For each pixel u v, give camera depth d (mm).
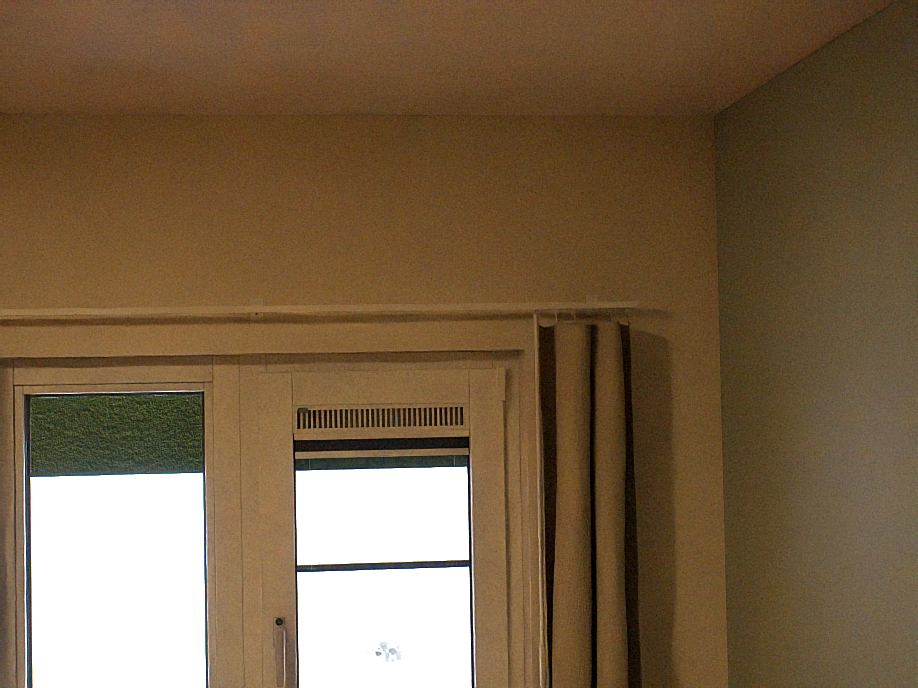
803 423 3318
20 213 3719
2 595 3779
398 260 3818
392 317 3812
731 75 3439
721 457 3893
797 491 3361
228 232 3774
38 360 3809
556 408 3738
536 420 3721
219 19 2854
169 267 3754
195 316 3757
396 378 3890
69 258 3728
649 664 3854
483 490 3904
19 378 3802
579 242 3872
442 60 3231
